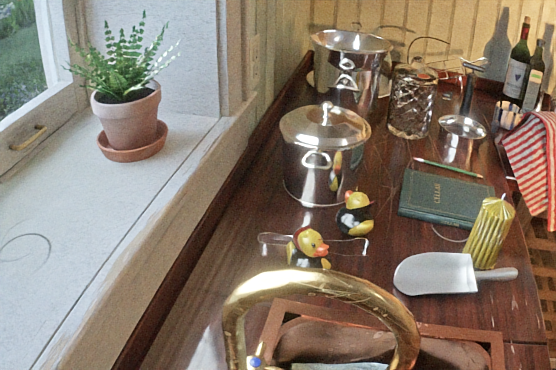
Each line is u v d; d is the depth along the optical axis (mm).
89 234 483
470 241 668
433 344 564
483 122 1150
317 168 709
